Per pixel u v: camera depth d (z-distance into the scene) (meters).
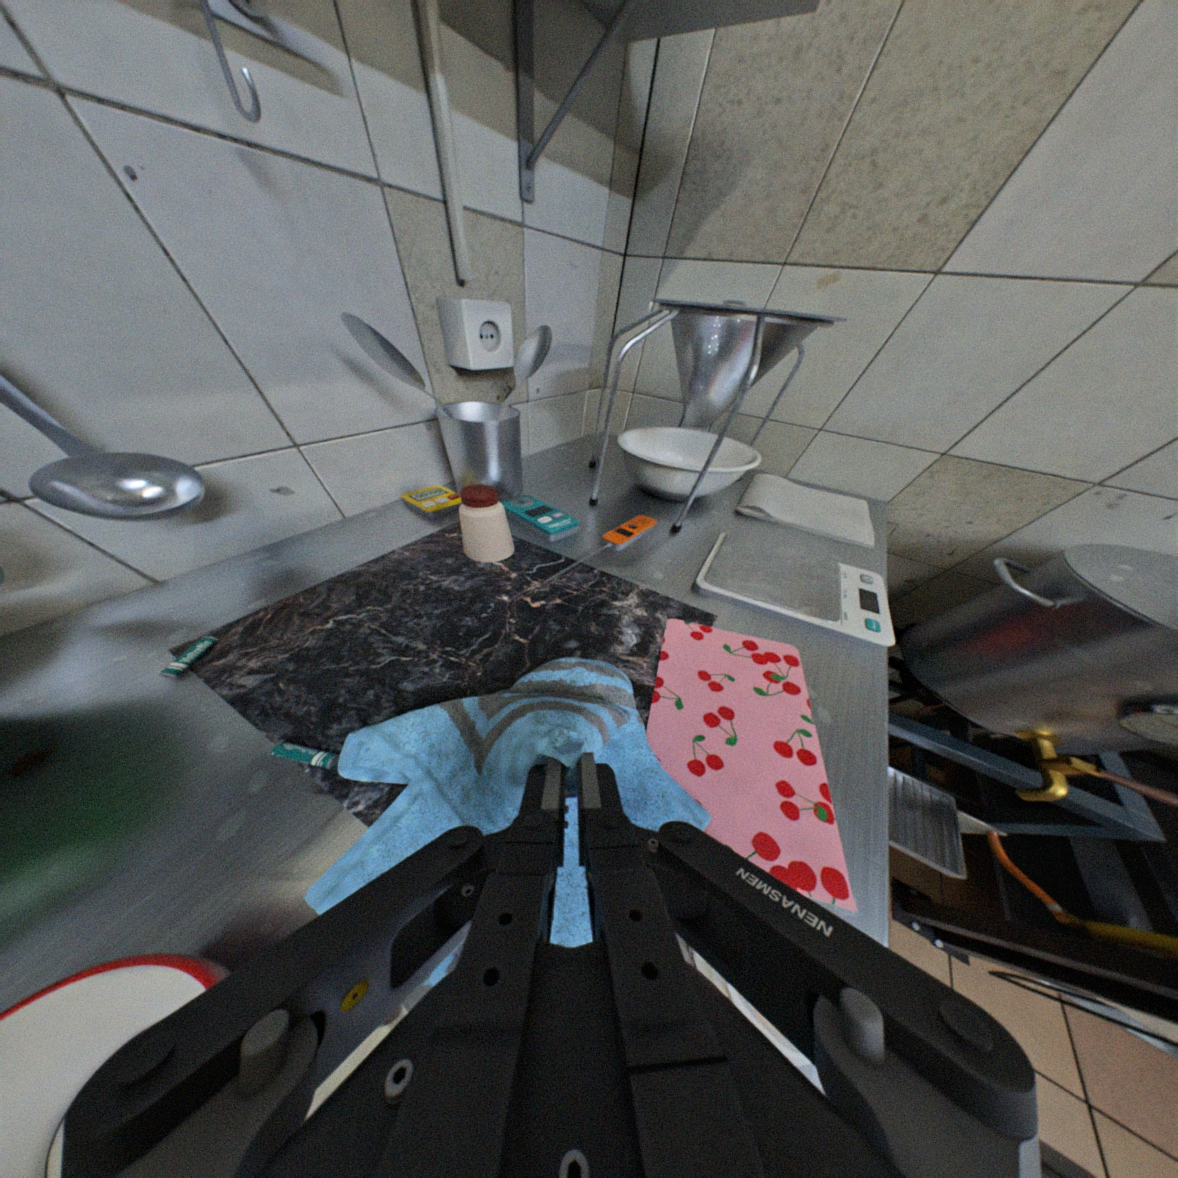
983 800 0.868
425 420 0.474
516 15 0.308
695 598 0.389
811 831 0.219
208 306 0.269
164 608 0.315
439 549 0.418
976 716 0.537
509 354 0.468
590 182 0.461
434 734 0.203
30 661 0.264
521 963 0.053
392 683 0.274
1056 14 0.313
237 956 0.160
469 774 0.166
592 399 0.766
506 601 0.358
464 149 0.337
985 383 0.491
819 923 0.063
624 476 0.647
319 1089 0.136
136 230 0.227
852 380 0.560
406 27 0.266
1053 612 0.446
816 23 0.368
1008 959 0.632
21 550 0.265
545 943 0.061
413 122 0.299
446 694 0.271
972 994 0.682
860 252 0.463
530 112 0.358
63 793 0.203
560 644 0.319
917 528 0.667
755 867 0.076
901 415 0.560
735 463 0.582
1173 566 0.435
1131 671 0.393
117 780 0.210
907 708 1.021
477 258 0.404
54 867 0.178
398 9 0.258
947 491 0.602
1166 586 0.399
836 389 0.578
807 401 0.609
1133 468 0.480
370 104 0.274
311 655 0.288
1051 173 0.364
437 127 0.304
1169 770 0.702
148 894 0.174
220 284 0.267
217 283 0.266
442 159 0.319
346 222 0.302
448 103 0.296
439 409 0.449
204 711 0.246
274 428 0.346
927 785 0.683
